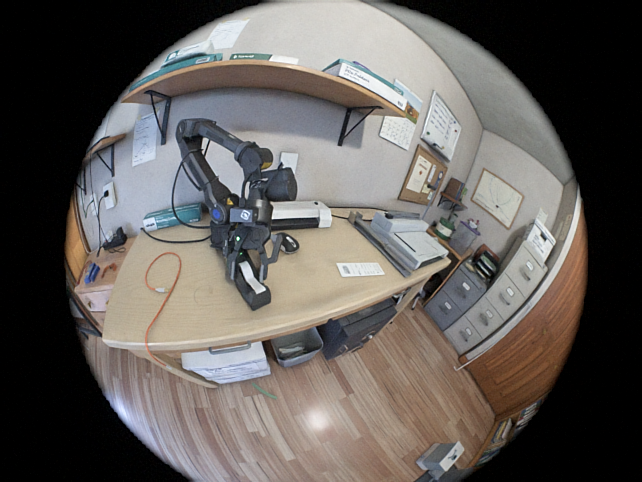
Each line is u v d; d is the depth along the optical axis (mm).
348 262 531
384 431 622
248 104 383
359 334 812
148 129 194
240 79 240
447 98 580
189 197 506
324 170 738
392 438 564
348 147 698
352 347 1050
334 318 526
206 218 543
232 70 167
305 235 596
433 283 1787
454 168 1176
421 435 541
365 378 975
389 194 1042
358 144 705
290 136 557
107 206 194
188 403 466
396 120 653
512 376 465
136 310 188
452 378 958
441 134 815
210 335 246
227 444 354
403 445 495
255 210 259
